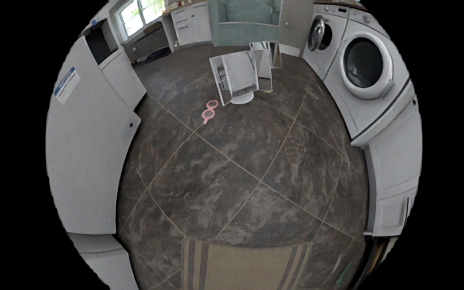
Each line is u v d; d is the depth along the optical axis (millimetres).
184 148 517
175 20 799
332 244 241
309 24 569
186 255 286
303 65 957
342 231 260
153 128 587
